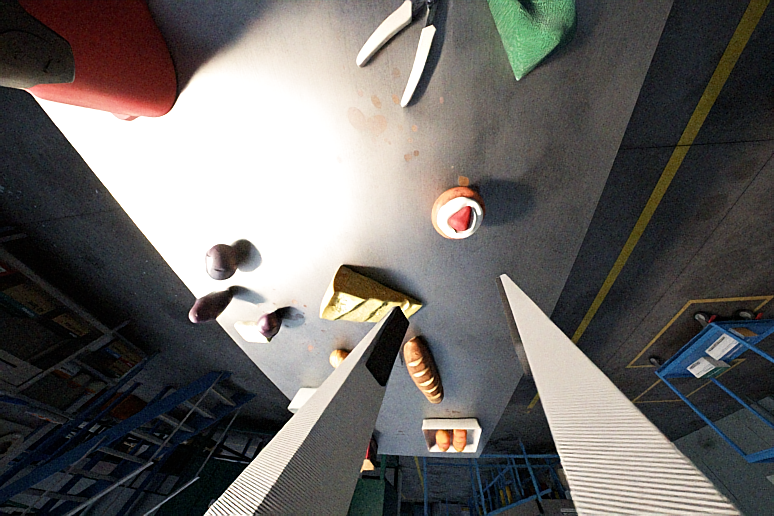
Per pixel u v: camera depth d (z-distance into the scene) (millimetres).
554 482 3264
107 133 267
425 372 474
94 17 160
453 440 814
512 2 160
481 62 206
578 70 202
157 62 207
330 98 234
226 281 420
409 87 216
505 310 50
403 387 620
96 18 161
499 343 469
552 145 244
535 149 249
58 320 1690
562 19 166
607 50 190
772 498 2105
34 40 135
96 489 2034
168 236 364
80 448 1887
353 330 475
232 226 343
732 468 2445
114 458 3239
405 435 898
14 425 1567
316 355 552
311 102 237
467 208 233
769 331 1305
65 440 3169
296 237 347
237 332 526
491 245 330
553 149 247
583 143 240
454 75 215
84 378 1877
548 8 165
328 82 225
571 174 261
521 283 368
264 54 213
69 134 269
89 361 2062
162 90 223
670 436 3024
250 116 248
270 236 349
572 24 170
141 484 2709
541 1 164
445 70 213
